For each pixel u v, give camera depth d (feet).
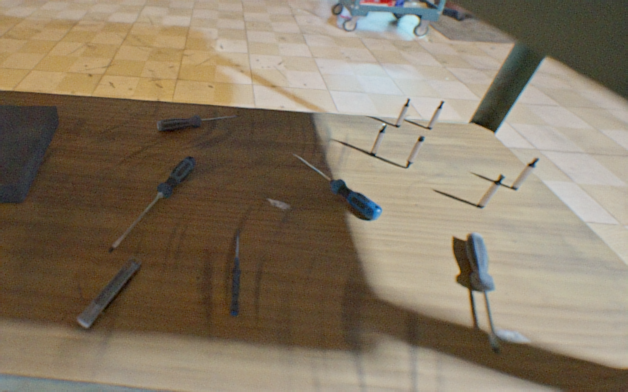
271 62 5.412
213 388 1.441
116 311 1.680
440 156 2.702
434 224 2.167
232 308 1.656
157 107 3.120
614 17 0.673
